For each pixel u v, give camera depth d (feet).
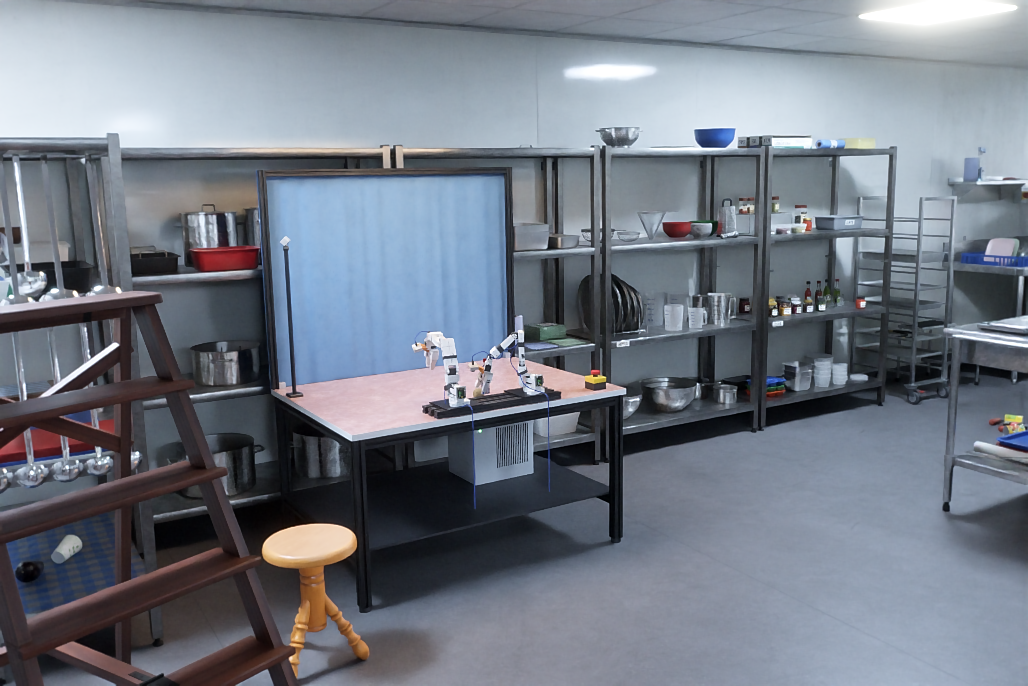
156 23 14.321
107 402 7.447
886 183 23.355
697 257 20.521
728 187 20.705
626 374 19.966
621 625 11.301
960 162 24.733
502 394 12.816
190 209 14.953
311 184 13.801
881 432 19.483
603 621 11.411
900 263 24.056
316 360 14.222
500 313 15.864
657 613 11.595
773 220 21.546
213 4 14.509
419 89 16.662
